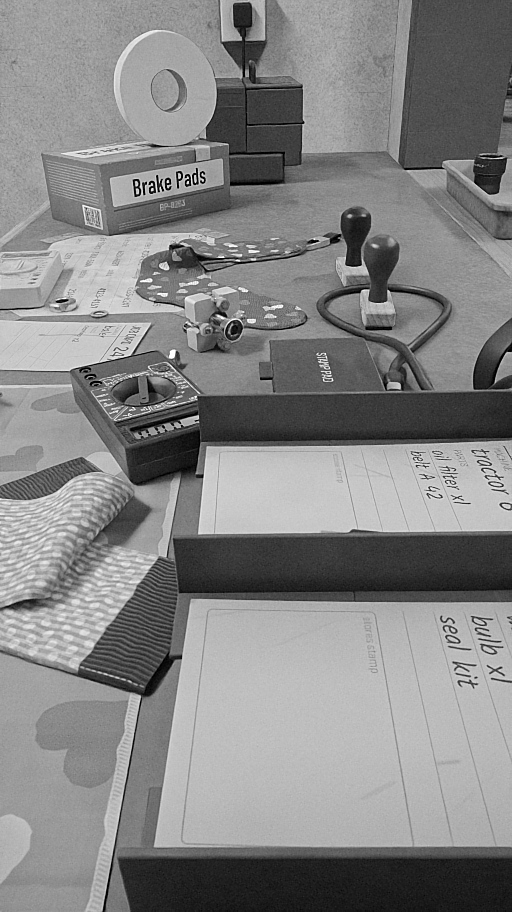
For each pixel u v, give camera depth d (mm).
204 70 934
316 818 204
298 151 1139
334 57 1355
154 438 398
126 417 422
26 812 238
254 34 1290
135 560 343
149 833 202
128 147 964
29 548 335
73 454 438
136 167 887
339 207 1013
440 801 208
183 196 955
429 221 931
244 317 571
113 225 896
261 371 501
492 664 251
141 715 272
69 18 1324
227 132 1116
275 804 207
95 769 251
